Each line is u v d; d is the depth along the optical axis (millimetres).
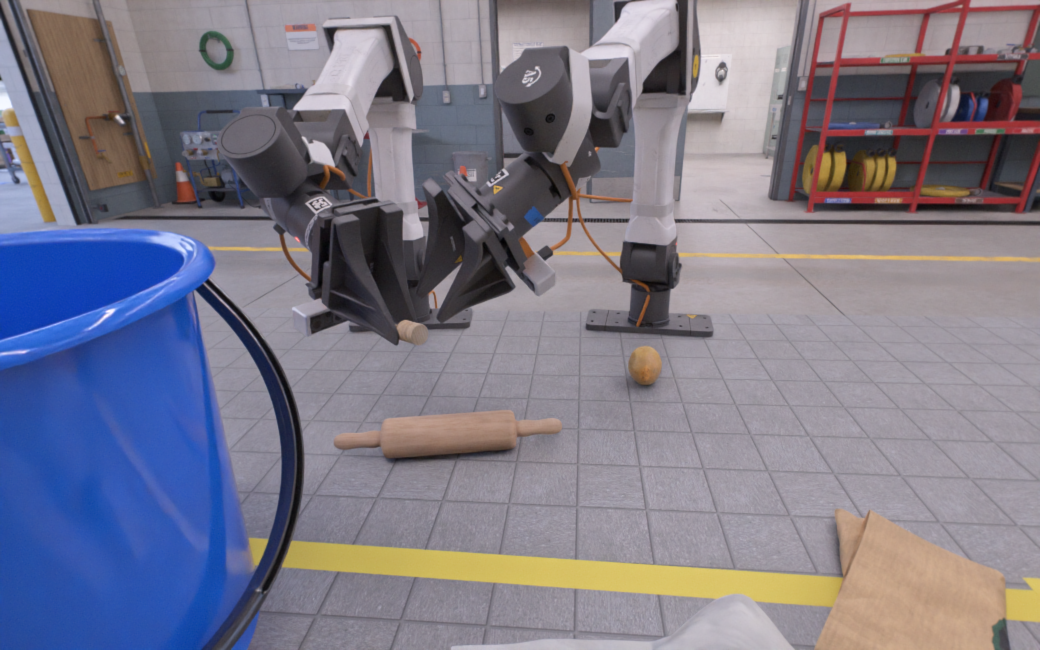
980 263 3617
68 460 235
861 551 391
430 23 5548
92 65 5441
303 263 3939
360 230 497
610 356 778
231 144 467
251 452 582
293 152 491
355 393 694
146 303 245
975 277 3354
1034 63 5051
